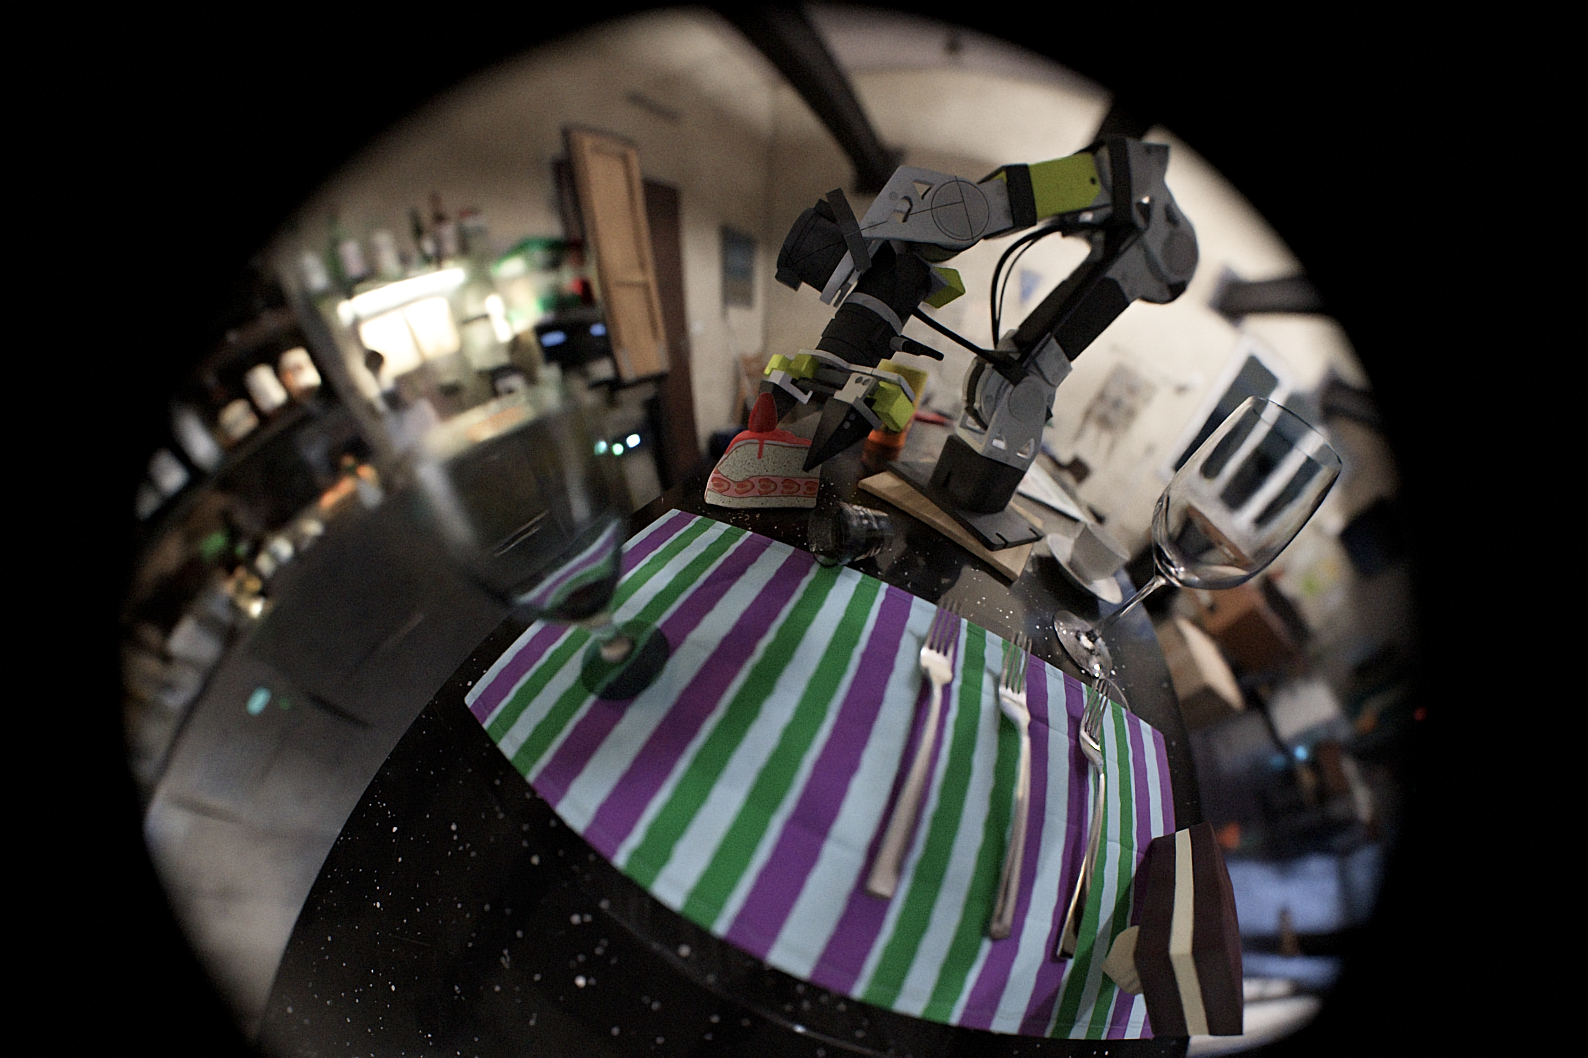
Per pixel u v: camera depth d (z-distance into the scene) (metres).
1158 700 0.159
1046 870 0.101
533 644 0.166
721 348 1.833
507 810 0.112
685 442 2.085
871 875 0.105
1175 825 0.098
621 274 0.537
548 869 0.099
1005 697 0.155
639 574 0.204
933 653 0.171
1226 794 0.735
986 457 0.218
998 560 0.227
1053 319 0.101
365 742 0.516
